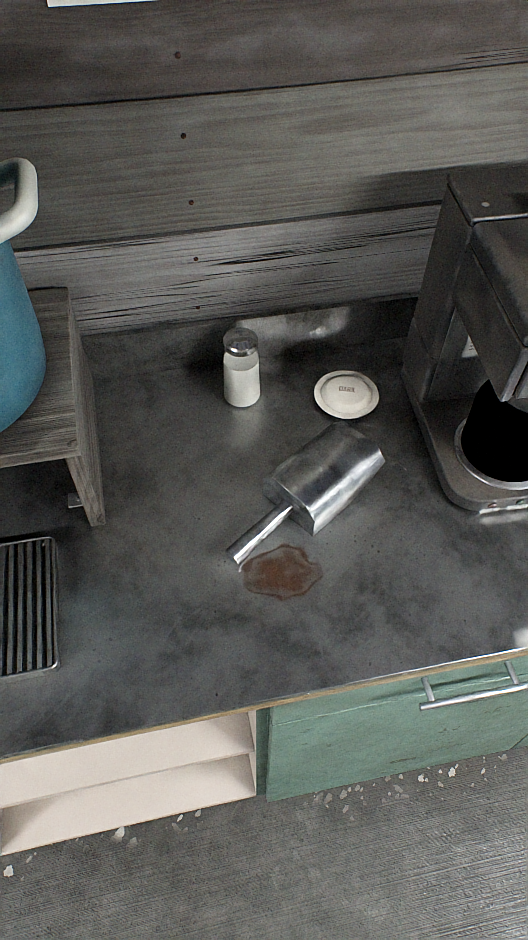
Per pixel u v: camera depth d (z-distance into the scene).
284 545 0.972
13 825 1.475
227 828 1.570
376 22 0.810
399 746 1.324
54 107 0.816
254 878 1.515
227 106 0.850
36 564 0.928
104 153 0.866
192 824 1.575
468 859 1.542
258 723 1.068
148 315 1.086
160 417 1.109
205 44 0.790
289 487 0.953
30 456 0.819
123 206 0.928
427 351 1.022
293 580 0.940
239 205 0.962
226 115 0.859
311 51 0.820
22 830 1.470
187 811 1.507
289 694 0.849
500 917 1.481
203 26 0.775
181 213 0.954
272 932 1.460
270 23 0.787
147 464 1.053
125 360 1.134
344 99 0.873
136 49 0.780
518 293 0.740
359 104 0.882
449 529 0.991
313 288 1.110
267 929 1.463
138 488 1.027
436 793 1.618
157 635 0.892
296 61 0.825
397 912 1.483
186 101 0.836
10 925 1.465
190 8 0.759
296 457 0.990
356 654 0.880
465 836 1.568
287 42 0.806
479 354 0.838
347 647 0.885
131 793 1.512
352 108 0.885
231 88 0.834
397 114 0.904
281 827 1.573
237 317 1.118
